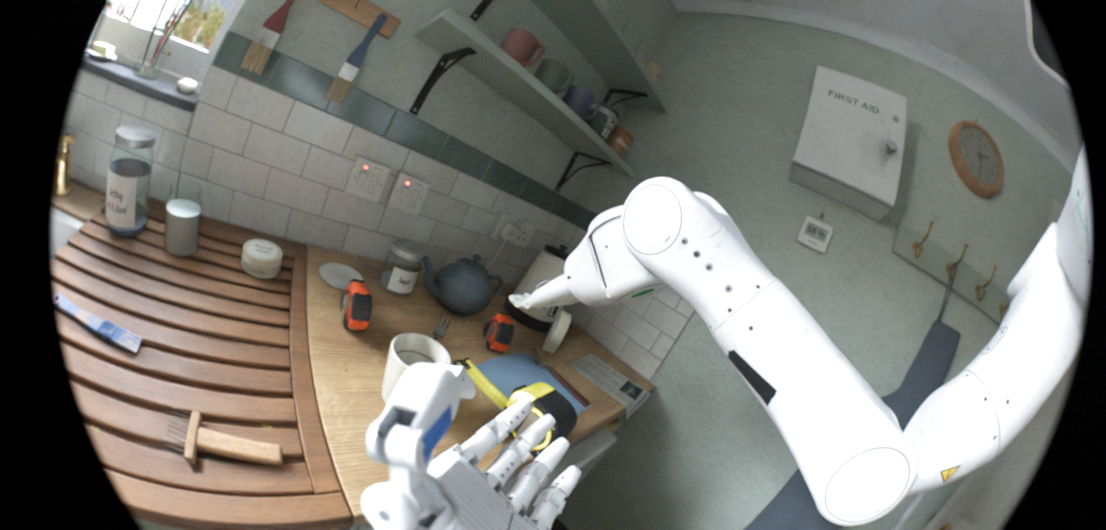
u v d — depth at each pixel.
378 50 0.450
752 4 0.784
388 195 0.604
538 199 0.969
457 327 0.588
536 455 0.337
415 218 0.690
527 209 0.954
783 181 0.691
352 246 0.589
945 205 0.350
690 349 0.750
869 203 0.471
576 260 0.357
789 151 0.690
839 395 0.127
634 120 1.040
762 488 0.498
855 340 0.484
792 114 0.695
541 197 0.975
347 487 0.159
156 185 0.155
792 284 0.627
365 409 0.267
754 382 0.182
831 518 0.087
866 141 0.456
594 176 1.089
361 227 0.591
